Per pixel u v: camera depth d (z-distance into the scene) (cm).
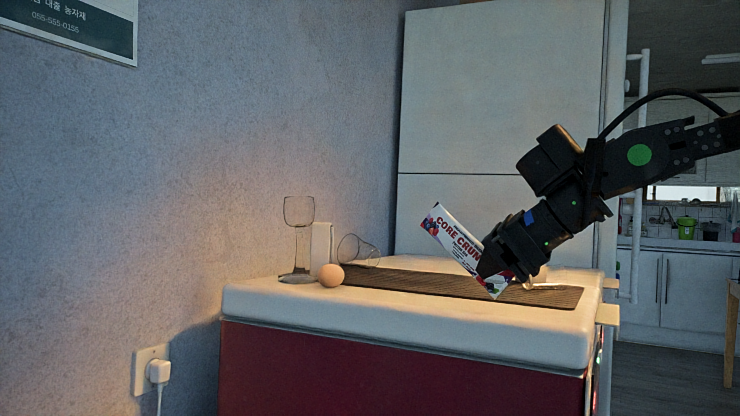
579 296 94.6
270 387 89.8
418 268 131.8
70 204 78.6
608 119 157.7
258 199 119.2
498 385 74.0
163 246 94.8
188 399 102.1
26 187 72.7
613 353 434.3
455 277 113.8
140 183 89.7
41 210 74.7
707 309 447.0
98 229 82.9
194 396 103.6
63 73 76.8
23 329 73.2
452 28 177.8
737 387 360.8
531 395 72.2
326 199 146.9
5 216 70.4
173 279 97.3
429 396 78.2
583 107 160.6
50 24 74.0
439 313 78.3
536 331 72.3
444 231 73.5
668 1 289.2
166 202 95.0
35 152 73.6
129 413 89.8
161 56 92.7
